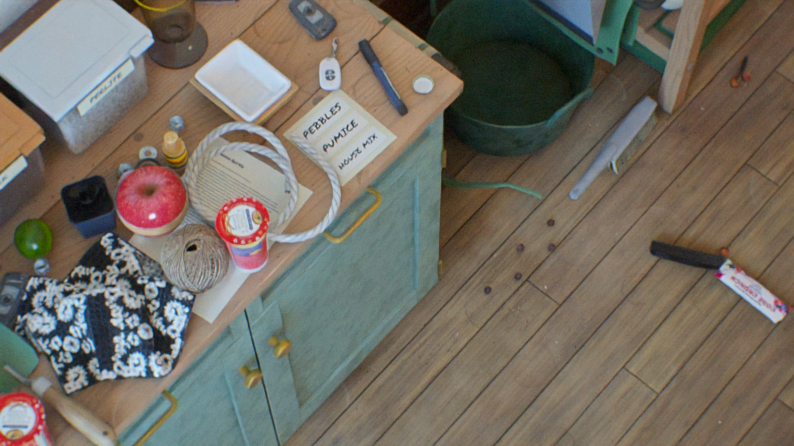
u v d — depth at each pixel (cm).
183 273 206.0
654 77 319.0
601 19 269.2
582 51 308.1
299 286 232.3
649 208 306.0
